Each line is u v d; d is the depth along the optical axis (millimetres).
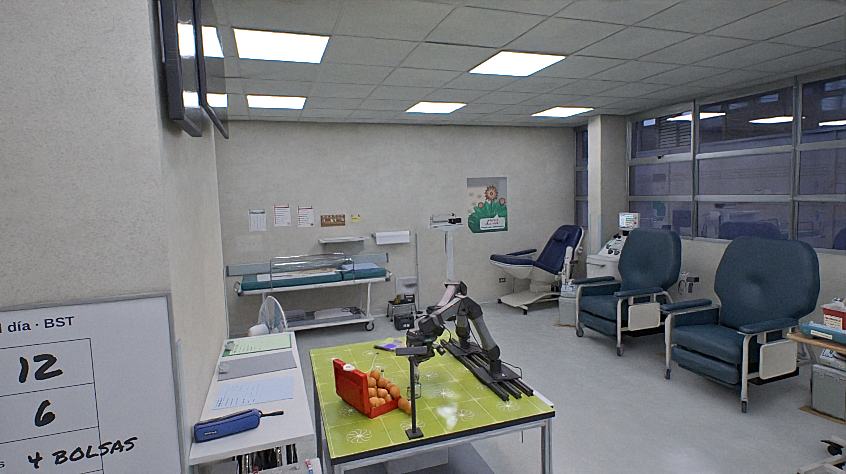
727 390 3825
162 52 1278
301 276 5545
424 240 6699
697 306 4094
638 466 2830
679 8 2570
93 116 1130
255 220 5878
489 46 3151
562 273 6416
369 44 3011
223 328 2380
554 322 5931
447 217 6799
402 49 3140
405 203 6559
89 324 1146
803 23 2891
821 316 4216
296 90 4244
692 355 3770
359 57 3286
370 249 6429
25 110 1083
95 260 1152
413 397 1752
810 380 3699
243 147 5771
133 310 1177
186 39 1332
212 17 1978
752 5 2564
